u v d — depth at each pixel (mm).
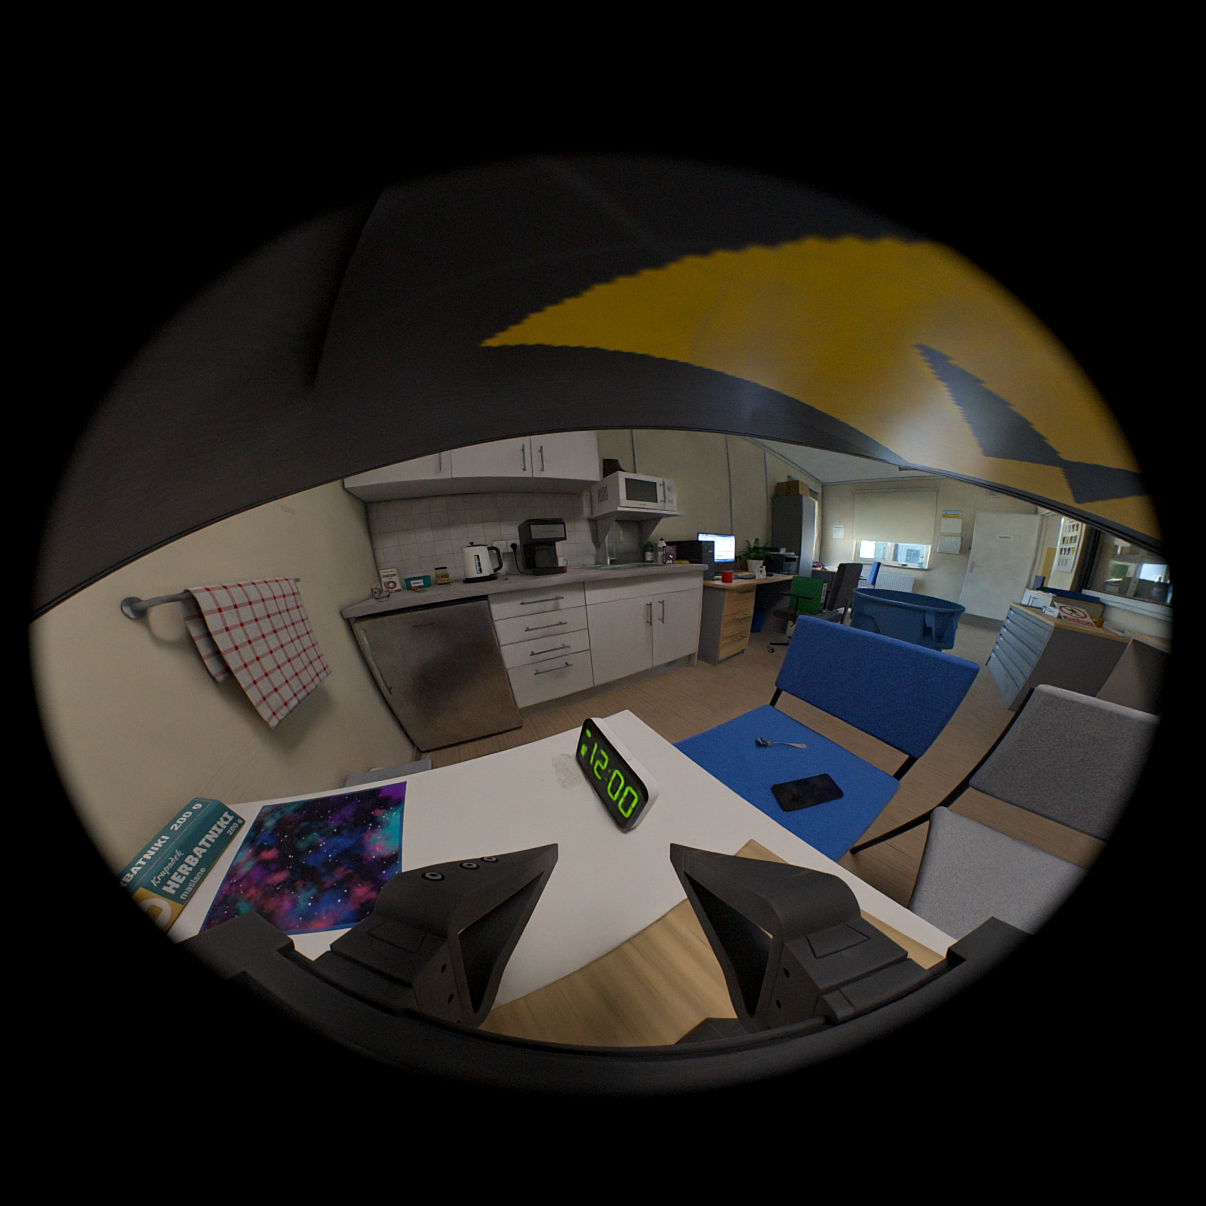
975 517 1590
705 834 166
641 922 95
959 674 237
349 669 682
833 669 488
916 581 2626
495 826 183
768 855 124
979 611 1768
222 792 130
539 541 1157
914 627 763
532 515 1478
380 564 1138
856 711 423
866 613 992
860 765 380
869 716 392
